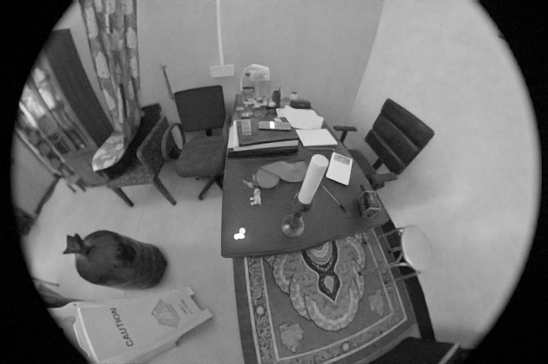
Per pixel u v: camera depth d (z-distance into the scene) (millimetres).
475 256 319
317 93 1309
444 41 350
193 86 1045
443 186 597
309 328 661
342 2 644
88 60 470
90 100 665
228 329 632
